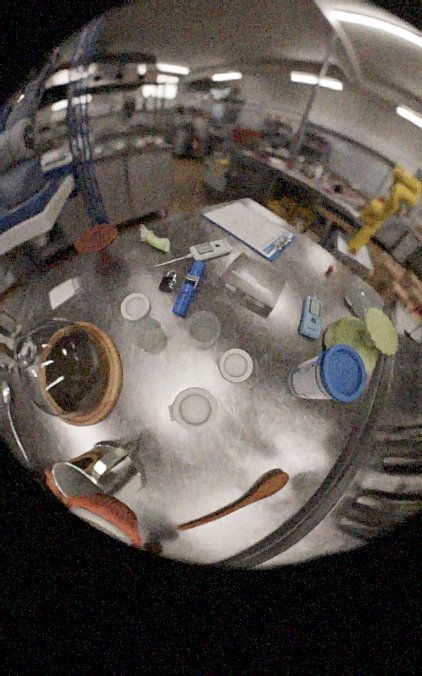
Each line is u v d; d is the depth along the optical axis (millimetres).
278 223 658
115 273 321
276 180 1692
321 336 351
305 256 548
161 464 125
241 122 4584
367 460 128
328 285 479
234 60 2088
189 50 1524
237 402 227
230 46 1411
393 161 2393
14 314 141
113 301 279
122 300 287
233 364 268
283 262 494
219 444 172
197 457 150
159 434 159
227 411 213
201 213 569
